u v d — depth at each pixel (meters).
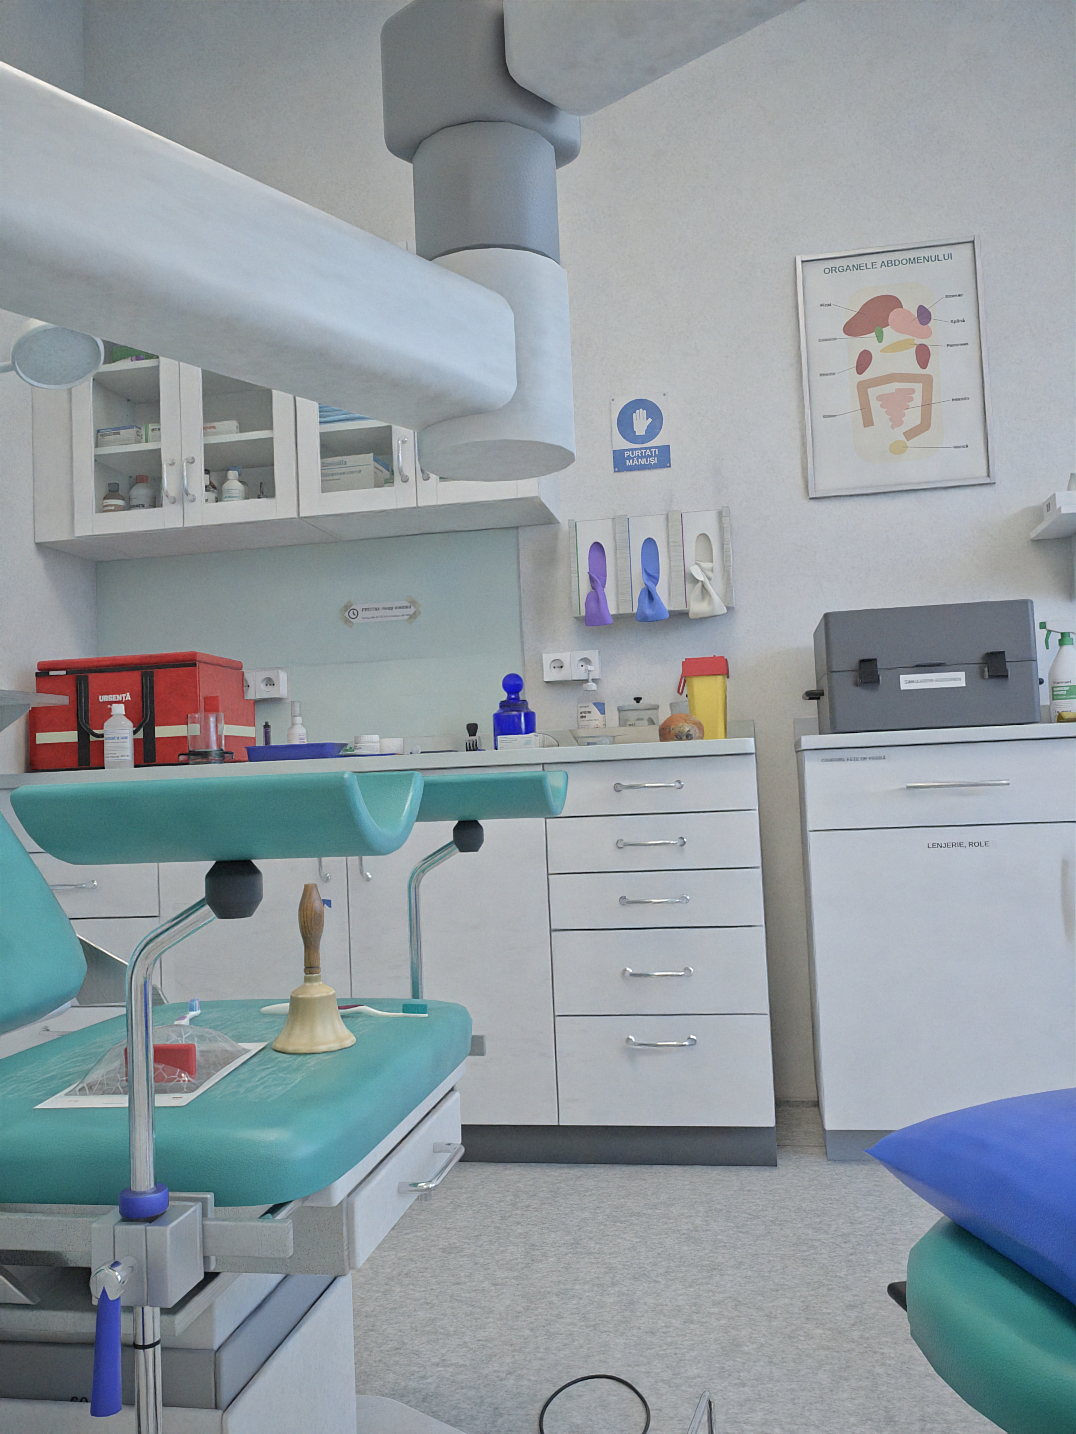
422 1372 1.701
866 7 3.056
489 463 0.377
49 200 0.236
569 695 3.110
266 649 3.264
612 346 3.133
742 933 2.483
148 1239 0.826
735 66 3.110
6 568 2.969
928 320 2.984
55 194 0.238
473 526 3.129
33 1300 0.992
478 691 3.151
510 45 0.349
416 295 0.321
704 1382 1.638
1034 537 2.886
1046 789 2.433
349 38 3.309
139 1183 0.843
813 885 2.507
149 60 3.418
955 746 2.469
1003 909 2.437
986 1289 0.719
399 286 0.316
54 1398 1.072
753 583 3.038
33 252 0.238
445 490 2.874
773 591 3.028
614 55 0.340
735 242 3.088
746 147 3.094
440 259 0.359
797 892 2.982
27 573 3.054
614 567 3.026
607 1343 1.764
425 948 2.604
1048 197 2.952
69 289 0.254
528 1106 2.547
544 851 2.567
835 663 2.541
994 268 2.968
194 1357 1.051
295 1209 0.934
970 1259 0.762
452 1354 1.751
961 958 2.447
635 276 3.131
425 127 0.365
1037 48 2.974
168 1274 0.823
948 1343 0.697
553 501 3.037
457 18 0.353
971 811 2.457
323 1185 0.935
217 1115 0.955
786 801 2.997
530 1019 2.555
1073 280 2.932
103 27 3.449
